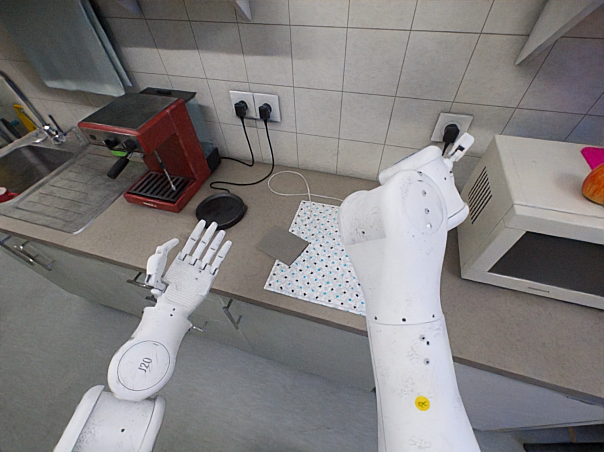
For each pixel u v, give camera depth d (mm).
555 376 546
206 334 1319
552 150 614
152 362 352
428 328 246
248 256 764
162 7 731
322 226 823
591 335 596
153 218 874
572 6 436
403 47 641
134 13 748
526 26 553
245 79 817
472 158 795
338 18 636
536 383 560
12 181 1183
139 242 810
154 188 906
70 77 928
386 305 259
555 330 605
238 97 859
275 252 756
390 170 309
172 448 1192
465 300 658
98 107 1089
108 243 811
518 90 638
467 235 699
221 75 830
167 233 830
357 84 734
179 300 434
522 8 536
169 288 437
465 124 721
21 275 1813
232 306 856
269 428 1228
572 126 661
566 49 562
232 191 948
